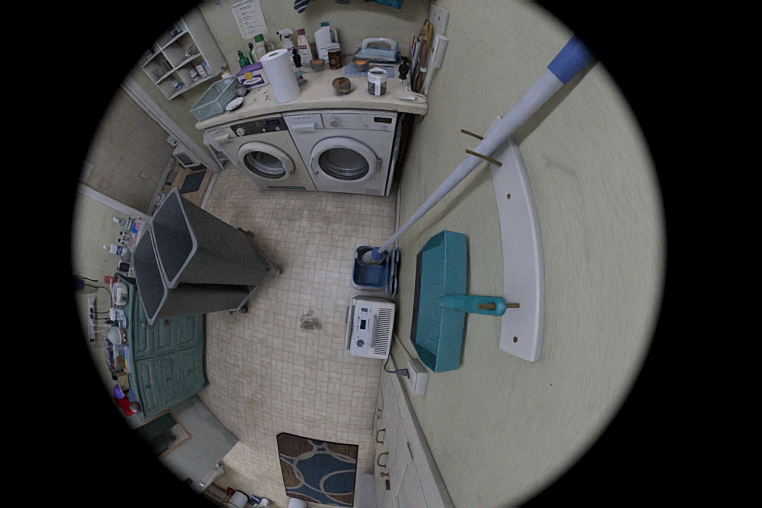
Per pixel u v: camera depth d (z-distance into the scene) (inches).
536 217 5.94
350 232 57.21
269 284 53.13
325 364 47.75
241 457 34.79
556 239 4.96
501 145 7.68
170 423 21.68
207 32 14.69
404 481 10.68
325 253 55.61
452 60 13.23
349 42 26.83
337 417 43.24
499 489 2.55
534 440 2.94
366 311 33.29
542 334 4.81
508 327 6.53
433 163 22.75
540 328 4.87
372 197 60.11
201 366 41.41
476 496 3.20
